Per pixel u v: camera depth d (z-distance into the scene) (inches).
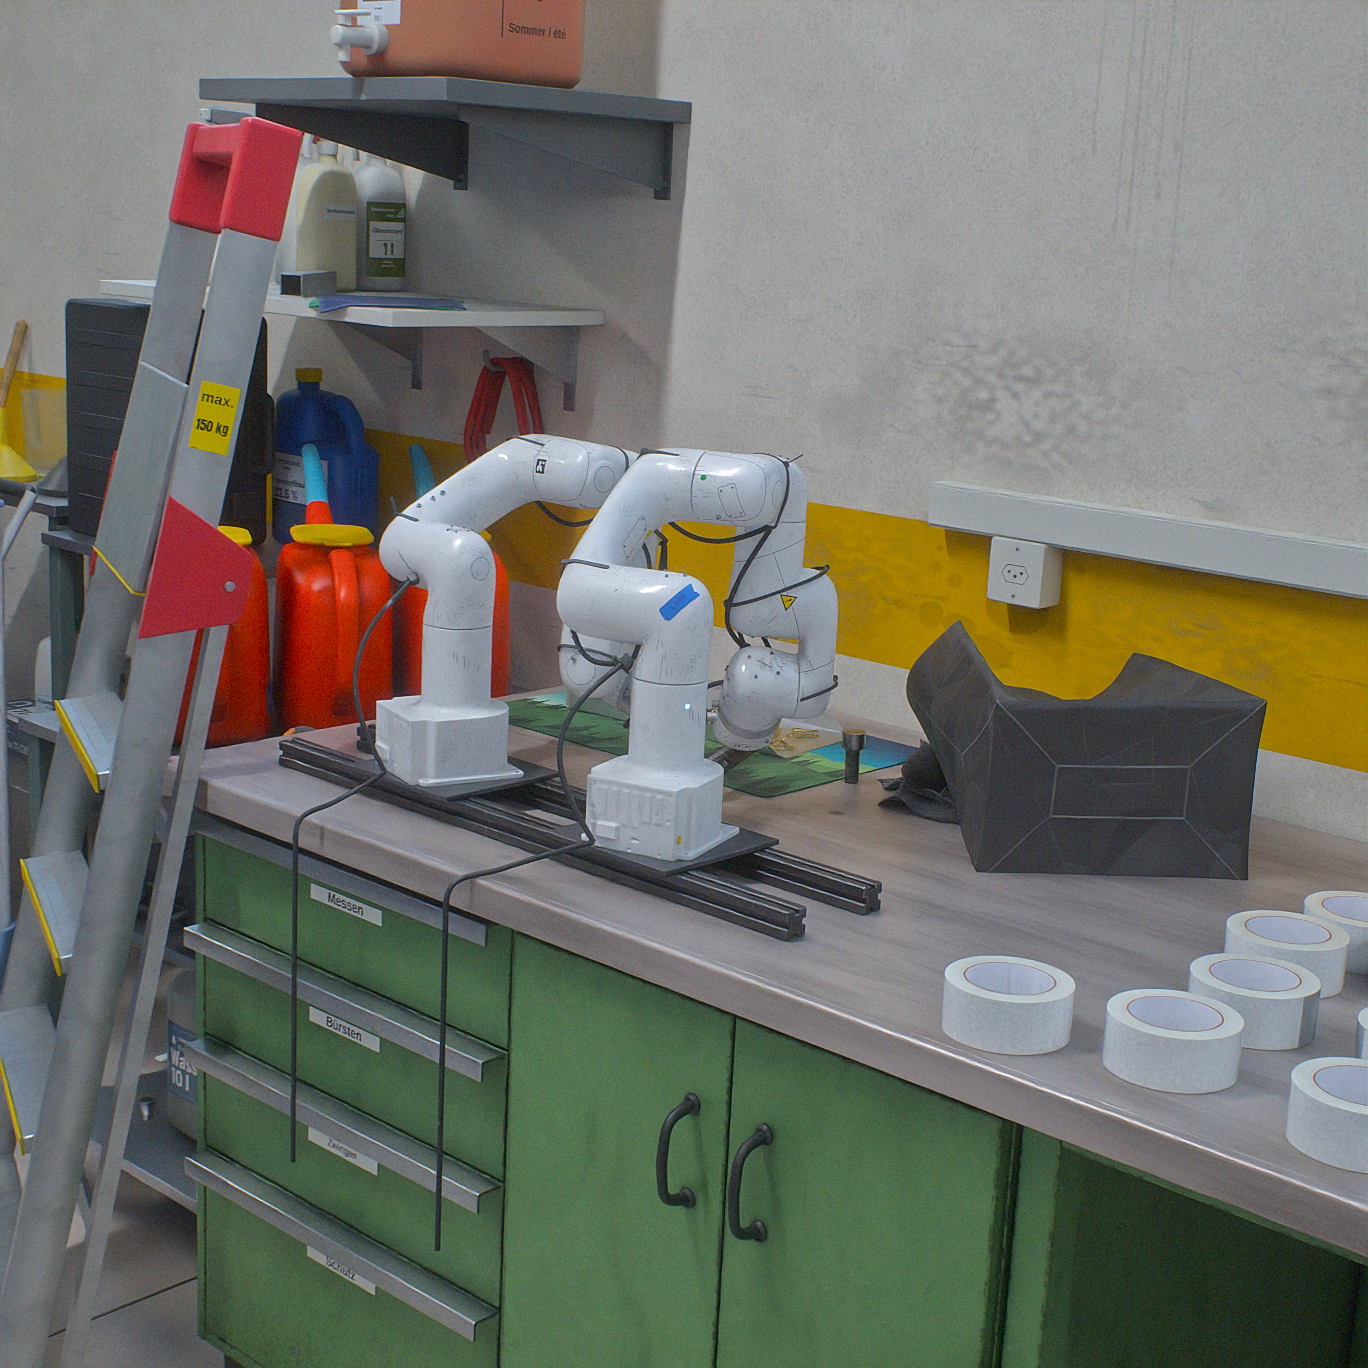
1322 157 95.08
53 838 111.76
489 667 95.65
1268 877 91.42
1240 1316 88.12
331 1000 94.82
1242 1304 88.04
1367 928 79.52
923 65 109.04
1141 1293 80.81
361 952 95.04
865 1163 75.17
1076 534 104.64
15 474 154.09
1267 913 80.49
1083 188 103.60
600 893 84.86
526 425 130.33
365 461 139.54
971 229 108.36
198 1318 108.66
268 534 146.59
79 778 111.45
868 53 111.30
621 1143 83.82
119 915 97.35
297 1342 102.71
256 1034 101.63
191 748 97.35
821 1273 77.34
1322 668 98.33
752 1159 78.98
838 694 118.45
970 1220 72.25
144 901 145.95
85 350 139.39
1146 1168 65.60
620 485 90.43
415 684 122.05
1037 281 106.08
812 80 114.05
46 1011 112.72
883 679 116.12
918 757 100.87
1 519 178.43
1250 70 96.88
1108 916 85.17
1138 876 90.64
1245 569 98.62
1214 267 99.39
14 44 167.40
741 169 118.25
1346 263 94.96
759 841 88.04
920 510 112.90
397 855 89.16
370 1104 96.09
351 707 118.54
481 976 89.50
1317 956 76.66
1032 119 105.05
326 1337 100.96
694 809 85.01
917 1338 74.58
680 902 83.88
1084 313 104.48
